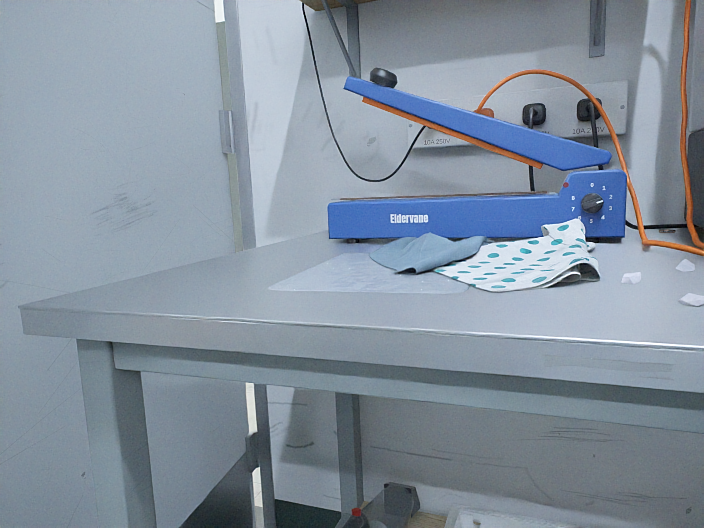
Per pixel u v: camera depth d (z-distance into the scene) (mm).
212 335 423
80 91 764
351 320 388
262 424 1283
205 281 580
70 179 744
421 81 1024
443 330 353
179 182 1001
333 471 1236
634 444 989
